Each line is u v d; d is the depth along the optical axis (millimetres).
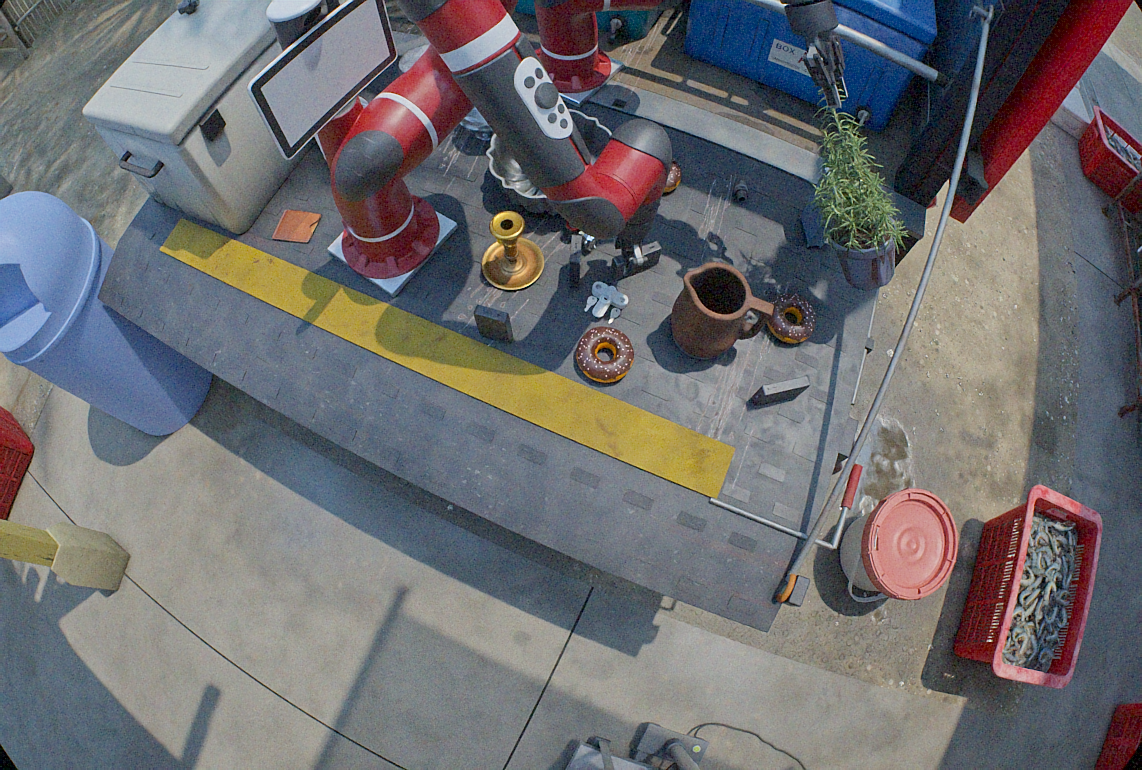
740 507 1011
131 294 1199
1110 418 1823
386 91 834
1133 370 1905
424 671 1562
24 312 1068
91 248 1199
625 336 1084
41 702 1375
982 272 2053
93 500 1700
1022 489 1733
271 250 1196
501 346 1115
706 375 1095
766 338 1122
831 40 731
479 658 1581
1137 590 1542
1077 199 2257
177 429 1801
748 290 964
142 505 1705
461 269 1173
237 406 1841
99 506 1693
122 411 1538
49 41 2966
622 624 1620
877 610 1612
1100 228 2198
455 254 1185
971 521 1701
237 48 924
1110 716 1352
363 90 1370
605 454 1045
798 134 1319
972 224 2140
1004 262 2077
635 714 1523
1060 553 1418
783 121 1333
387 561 1677
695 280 988
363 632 1598
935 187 1184
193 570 1637
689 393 1084
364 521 1718
